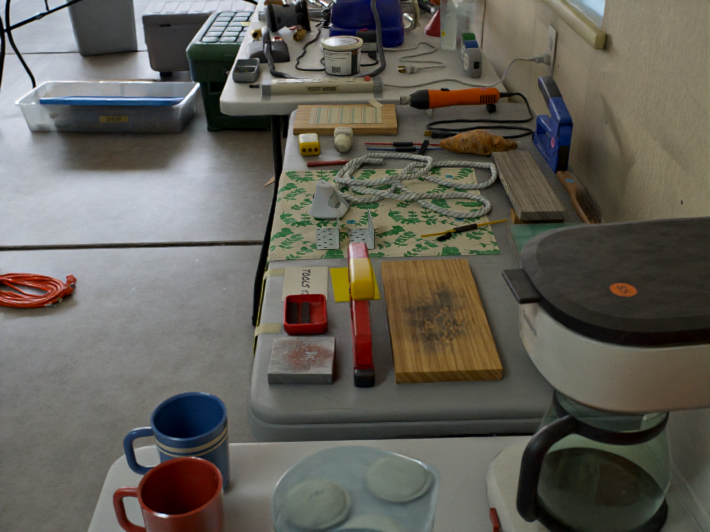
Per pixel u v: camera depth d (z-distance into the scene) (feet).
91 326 8.390
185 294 8.915
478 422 3.380
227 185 11.489
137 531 2.689
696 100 3.992
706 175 3.902
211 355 7.908
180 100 13.503
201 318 8.488
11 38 14.056
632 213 4.923
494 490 2.772
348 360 3.669
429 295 4.026
